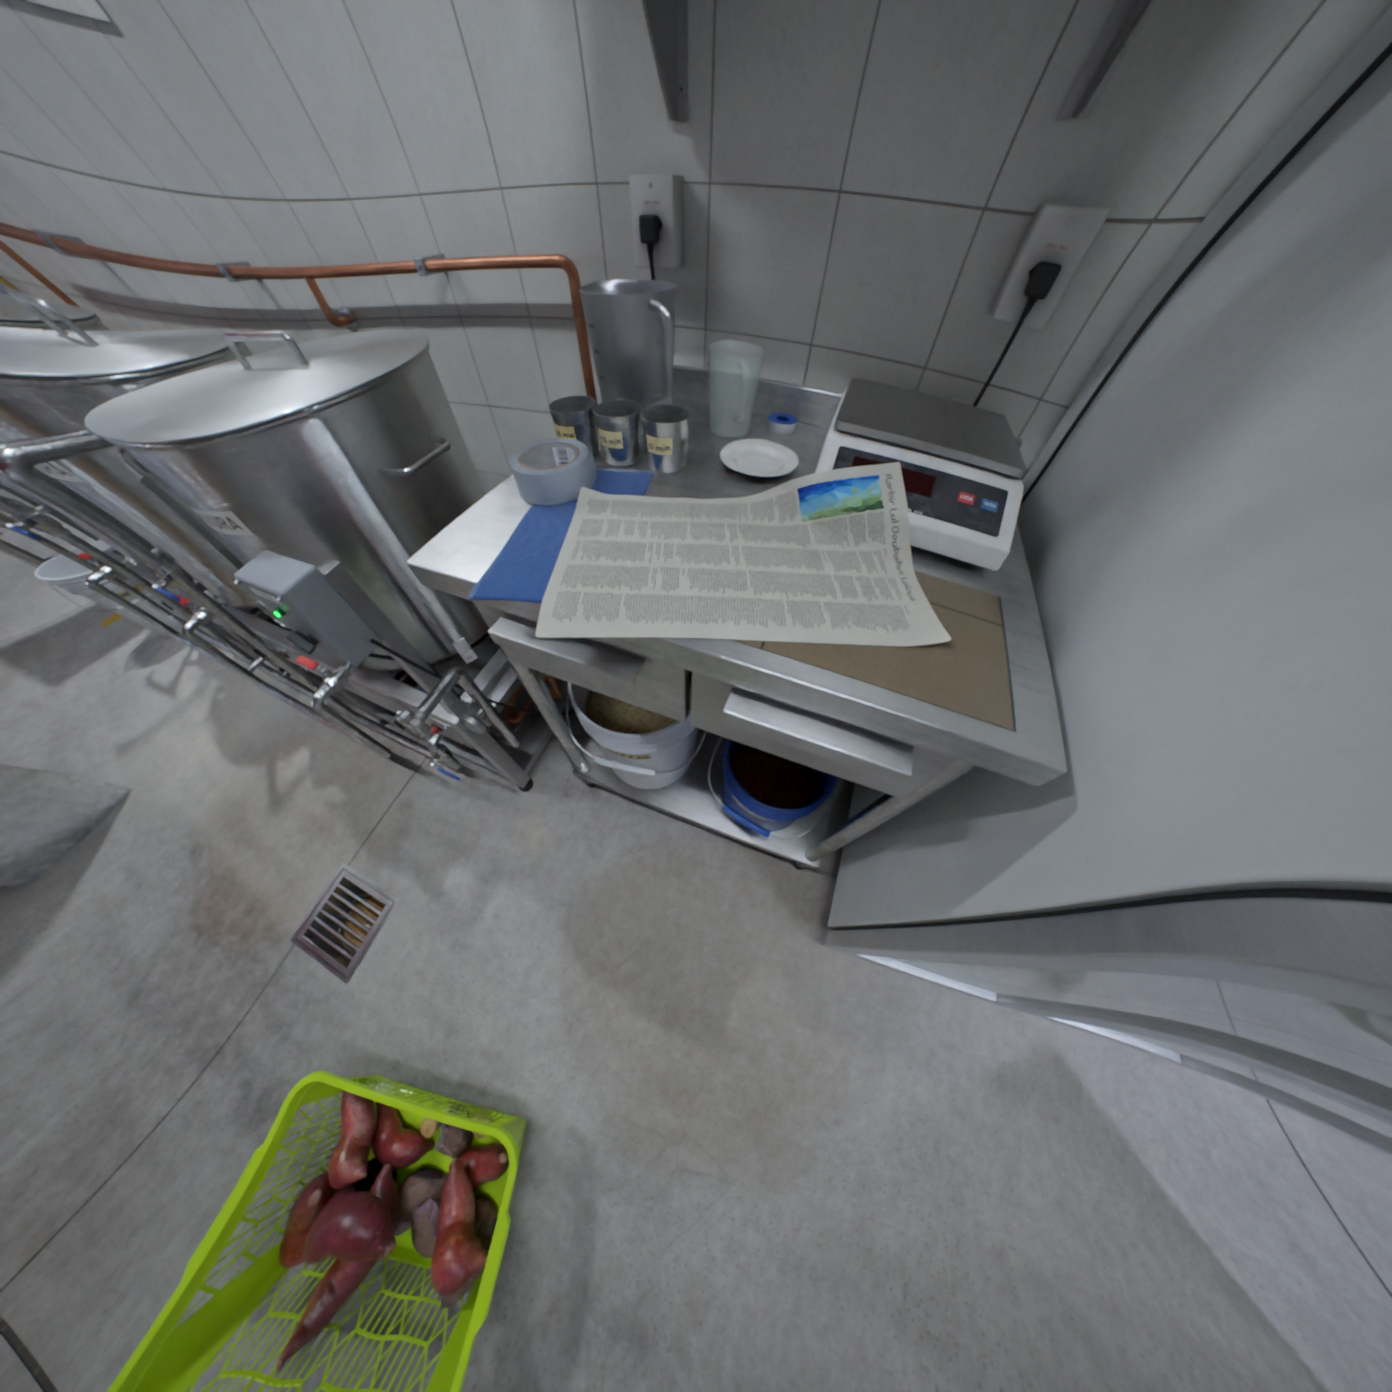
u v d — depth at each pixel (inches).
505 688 34.91
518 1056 32.60
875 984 36.44
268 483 18.72
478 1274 22.23
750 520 19.75
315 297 29.23
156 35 22.19
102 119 26.74
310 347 22.93
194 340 27.03
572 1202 26.85
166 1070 29.76
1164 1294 24.73
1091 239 14.61
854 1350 22.93
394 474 21.88
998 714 13.68
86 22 23.35
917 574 17.87
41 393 21.66
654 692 20.03
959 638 15.70
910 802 20.92
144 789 44.38
